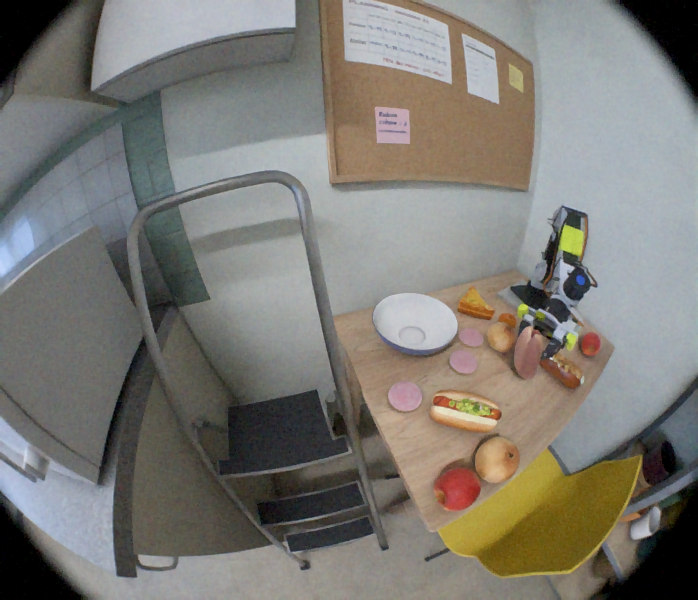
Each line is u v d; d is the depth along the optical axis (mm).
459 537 300
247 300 575
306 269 582
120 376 249
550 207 631
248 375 729
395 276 687
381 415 409
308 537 466
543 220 685
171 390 327
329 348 396
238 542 292
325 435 448
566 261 379
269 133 376
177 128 298
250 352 675
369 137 428
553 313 356
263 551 489
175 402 328
